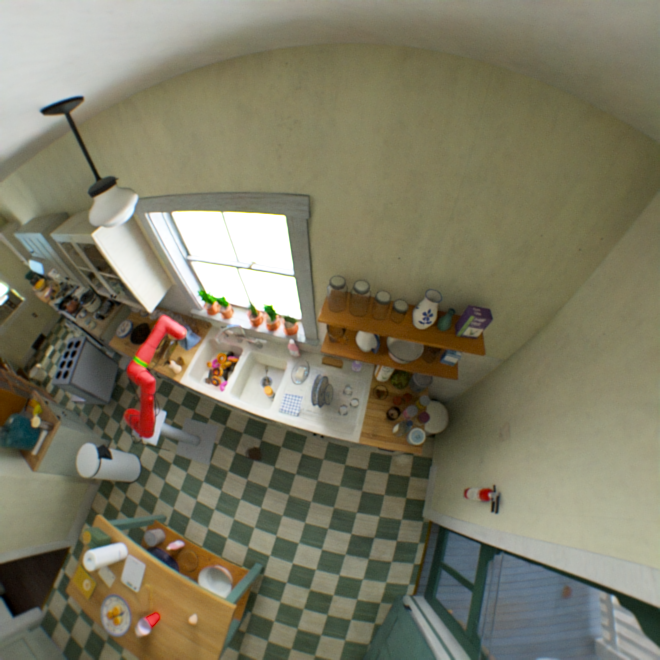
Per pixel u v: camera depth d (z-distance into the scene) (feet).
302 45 1.380
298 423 5.003
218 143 2.394
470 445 4.864
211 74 1.648
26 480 2.702
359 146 2.182
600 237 1.850
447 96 1.514
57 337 9.223
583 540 1.174
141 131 2.245
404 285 3.657
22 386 4.908
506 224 2.344
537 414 2.966
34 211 4.393
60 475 3.942
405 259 3.257
